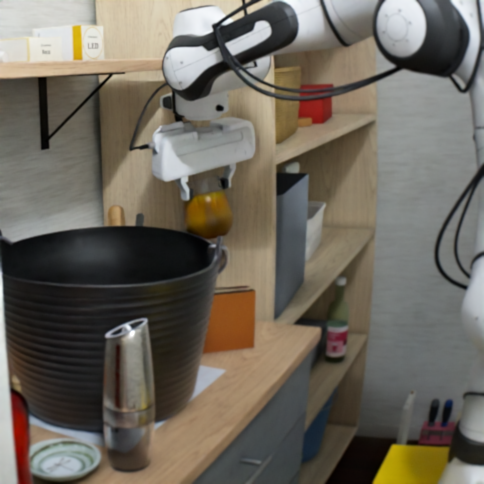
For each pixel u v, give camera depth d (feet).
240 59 3.157
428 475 2.609
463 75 2.333
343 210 7.077
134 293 2.749
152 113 4.680
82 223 4.827
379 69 7.047
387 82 7.002
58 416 2.930
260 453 3.295
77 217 4.780
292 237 4.882
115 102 4.841
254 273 4.300
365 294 6.937
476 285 2.056
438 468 2.644
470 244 6.486
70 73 3.508
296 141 4.933
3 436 1.598
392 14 2.365
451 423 6.232
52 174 4.563
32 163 4.400
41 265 3.674
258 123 4.257
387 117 7.015
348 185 7.041
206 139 3.878
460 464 2.184
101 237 3.795
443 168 6.668
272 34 3.002
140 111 4.732
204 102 3.800
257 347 3.757
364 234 6.691
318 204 6.612
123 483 2.455
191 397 3.200
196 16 3.738
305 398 3.906
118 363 2.522
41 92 4.462
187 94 3.442
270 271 4.238
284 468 3.679
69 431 2.922
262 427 3.288
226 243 4.407
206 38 3.289
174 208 4.614
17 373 3.093
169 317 2.830
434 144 6.722
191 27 3.751
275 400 3.429
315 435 6.343
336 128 5.662
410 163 6.880
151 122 4.687
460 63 2.266
